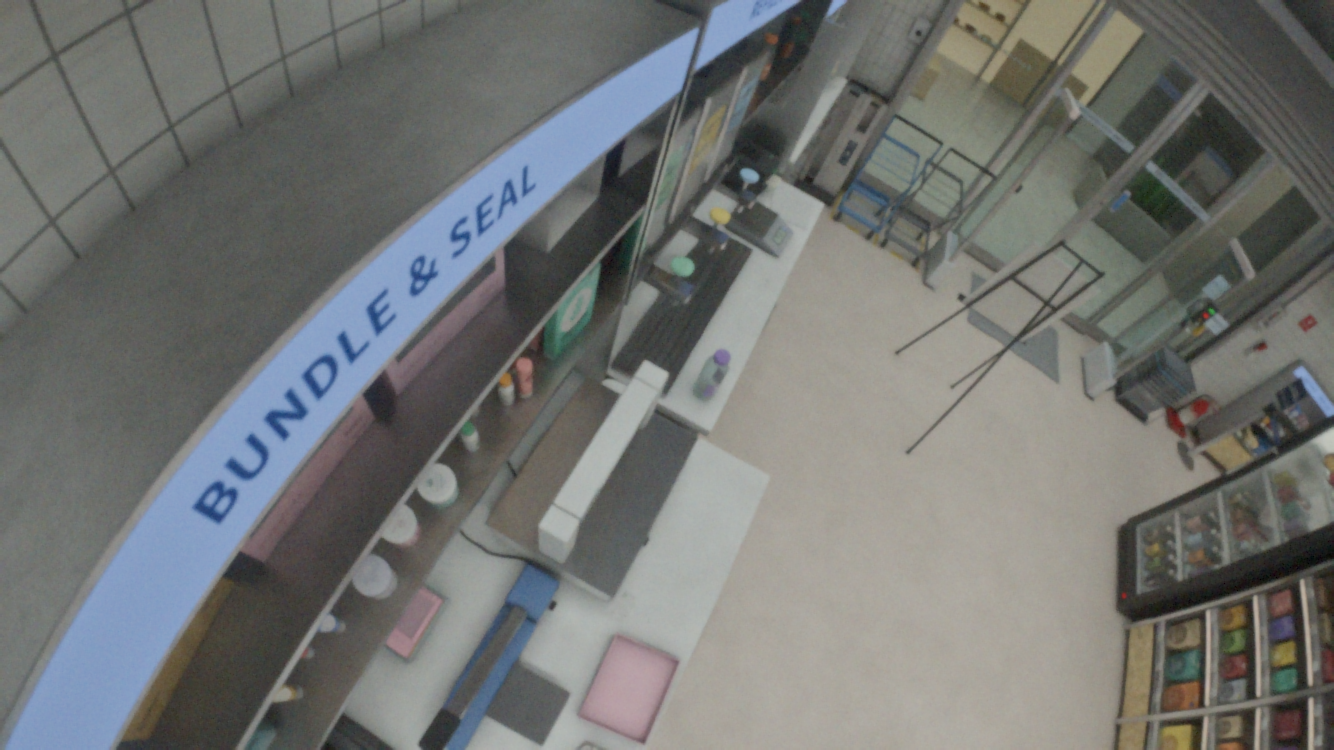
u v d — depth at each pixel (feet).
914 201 12.576
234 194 0.979
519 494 3.572
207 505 0.807
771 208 6.445
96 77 0.639
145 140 0.855
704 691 6.120
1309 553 4.822
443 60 1.420
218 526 0.859
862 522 7.918
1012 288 7.152
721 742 5.825
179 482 0.713
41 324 0.671
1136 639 7.663
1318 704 3.586
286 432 0.990
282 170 1.051
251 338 0.835
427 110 1.275
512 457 4.125
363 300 1.064
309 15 1.121
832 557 7.499
